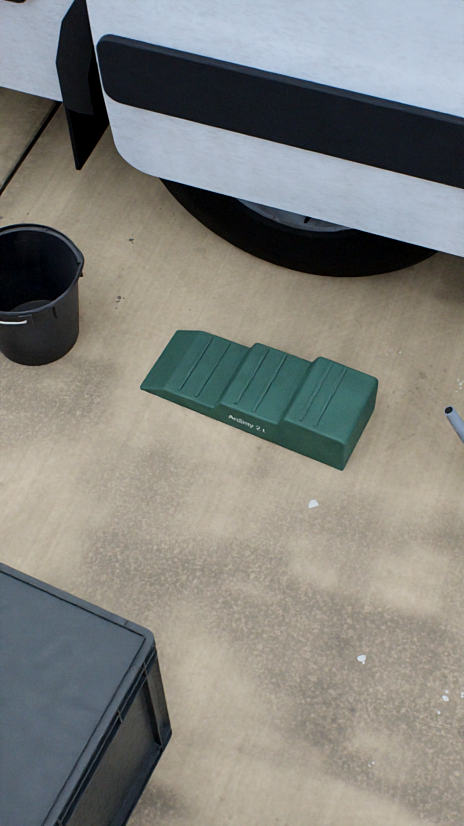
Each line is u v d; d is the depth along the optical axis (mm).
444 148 1770
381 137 1798
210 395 2296
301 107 1805
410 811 1883
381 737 1952
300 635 2055
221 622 2071
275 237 2421
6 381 2371
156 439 2288
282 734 1956
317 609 2083
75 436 2294
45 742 1526
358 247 2352
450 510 2192
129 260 2550
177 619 2075
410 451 2266
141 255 2557
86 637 1608
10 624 1620
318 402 2207
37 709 1551
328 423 2180
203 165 2044
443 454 2262
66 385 2364
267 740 1951
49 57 2229
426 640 2047
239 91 1824
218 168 2036
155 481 2235
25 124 2795
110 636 1608
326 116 1802
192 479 2237
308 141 1864
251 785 1910
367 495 2212
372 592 2100
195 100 1877
